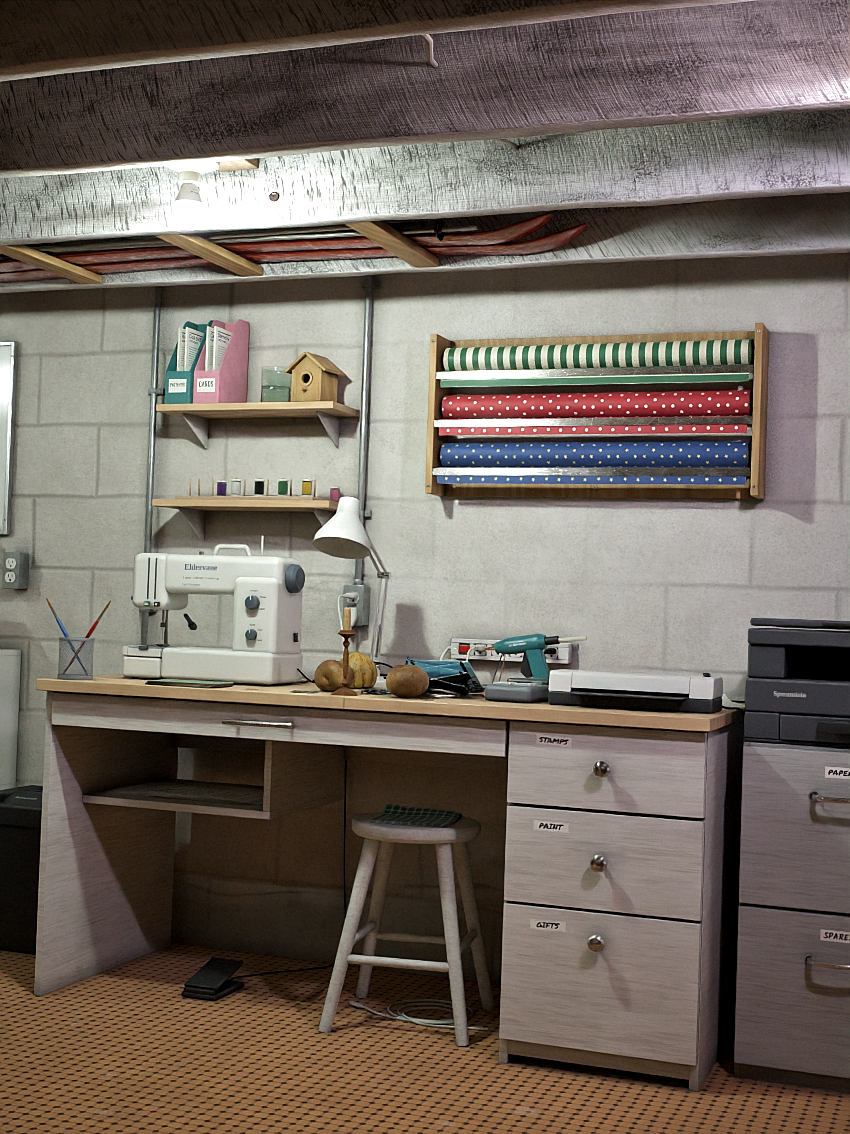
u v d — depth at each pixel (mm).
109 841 3728
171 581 3604
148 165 2716
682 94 2338
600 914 3005
